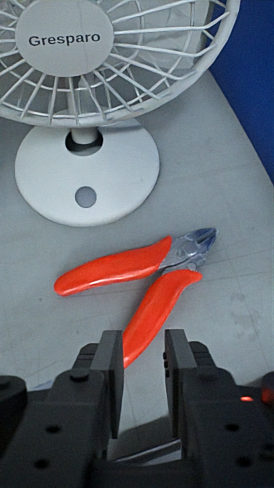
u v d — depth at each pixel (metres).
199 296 0.263
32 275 0.265
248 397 0.078
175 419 0.089
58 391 0.074
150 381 0.236
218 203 0.298
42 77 0.175
